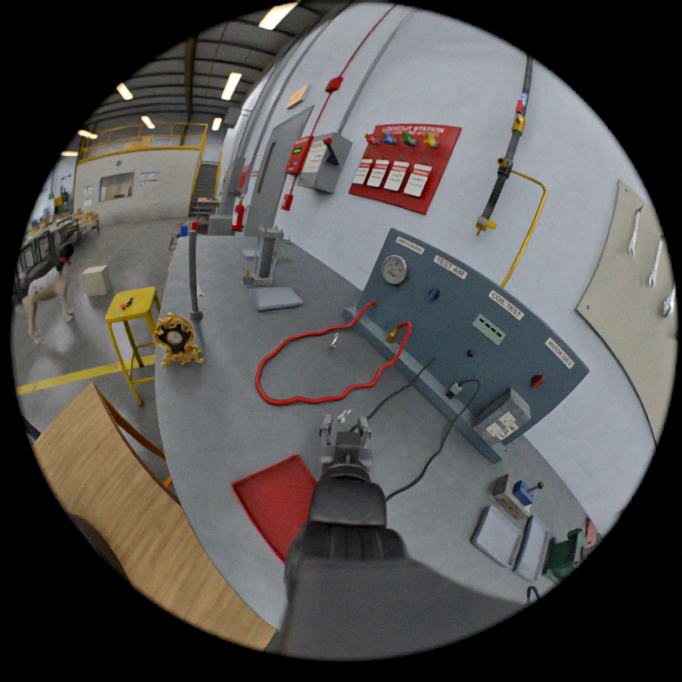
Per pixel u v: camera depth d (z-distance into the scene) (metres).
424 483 0.232
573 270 0.243
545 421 0.333
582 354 0.246
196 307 0.346
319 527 0.067
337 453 0.141
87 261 1.126
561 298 0.289
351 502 0.090
